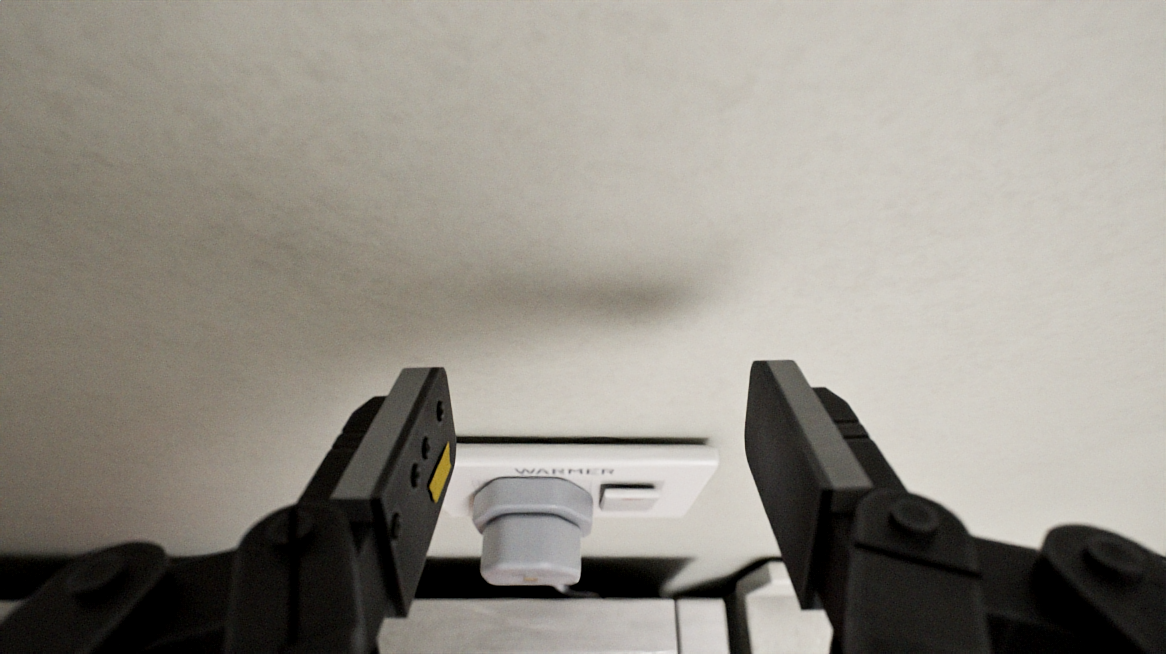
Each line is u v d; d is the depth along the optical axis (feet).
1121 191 0.395
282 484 0.973
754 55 0.307
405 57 0.307
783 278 0.479
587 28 0.294
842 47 0.304
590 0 0.282
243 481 0.957
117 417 0.724
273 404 0.692
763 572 1.560
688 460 0.763
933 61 0.311
